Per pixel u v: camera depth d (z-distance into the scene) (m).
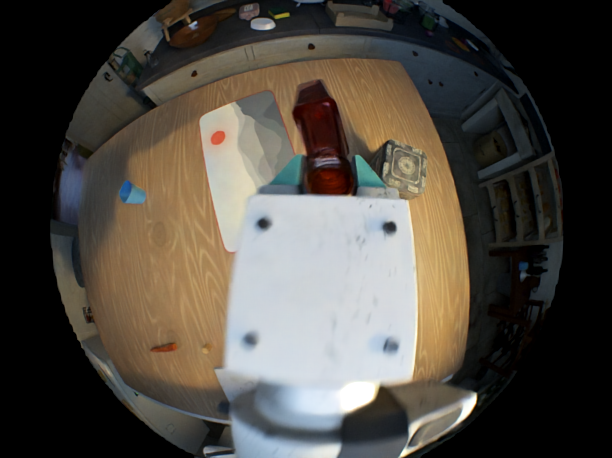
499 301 1.341
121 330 0.546
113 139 0.625
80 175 1.449
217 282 0.576
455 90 1.065
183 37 0.575
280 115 0.622
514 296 0.971
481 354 1.285
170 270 0.577
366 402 0.064
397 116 0.628
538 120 0.515
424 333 0.562
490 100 0.957
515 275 0.996
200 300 0.570
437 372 0.543
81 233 0.582
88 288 0.556
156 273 0.575
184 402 0.520
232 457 0.179
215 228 0.590
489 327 1.316
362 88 0.638
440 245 0.589
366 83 0.641
